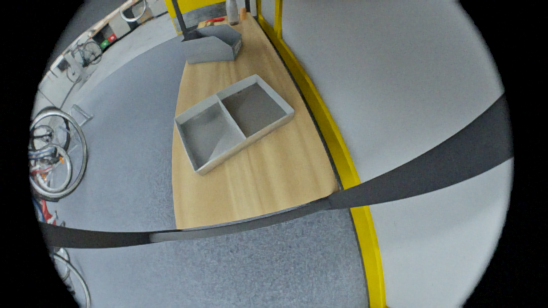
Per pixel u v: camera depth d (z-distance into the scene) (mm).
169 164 593
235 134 395
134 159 599
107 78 1032
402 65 197
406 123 240
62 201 407
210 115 421
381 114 312
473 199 82
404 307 178
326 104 585
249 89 460
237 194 340
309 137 398
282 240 488
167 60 951
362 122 398
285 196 339
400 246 276
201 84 484
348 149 511
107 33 1675
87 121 744
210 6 1043
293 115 398
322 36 429
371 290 359
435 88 142
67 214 381
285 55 810
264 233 498
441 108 142
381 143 338
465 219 93
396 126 272
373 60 271
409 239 246
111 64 1230
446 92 120
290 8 542
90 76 1305
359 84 358
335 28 345
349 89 411
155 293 352
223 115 420
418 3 75
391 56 214
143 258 416
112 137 658
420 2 70
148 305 309
